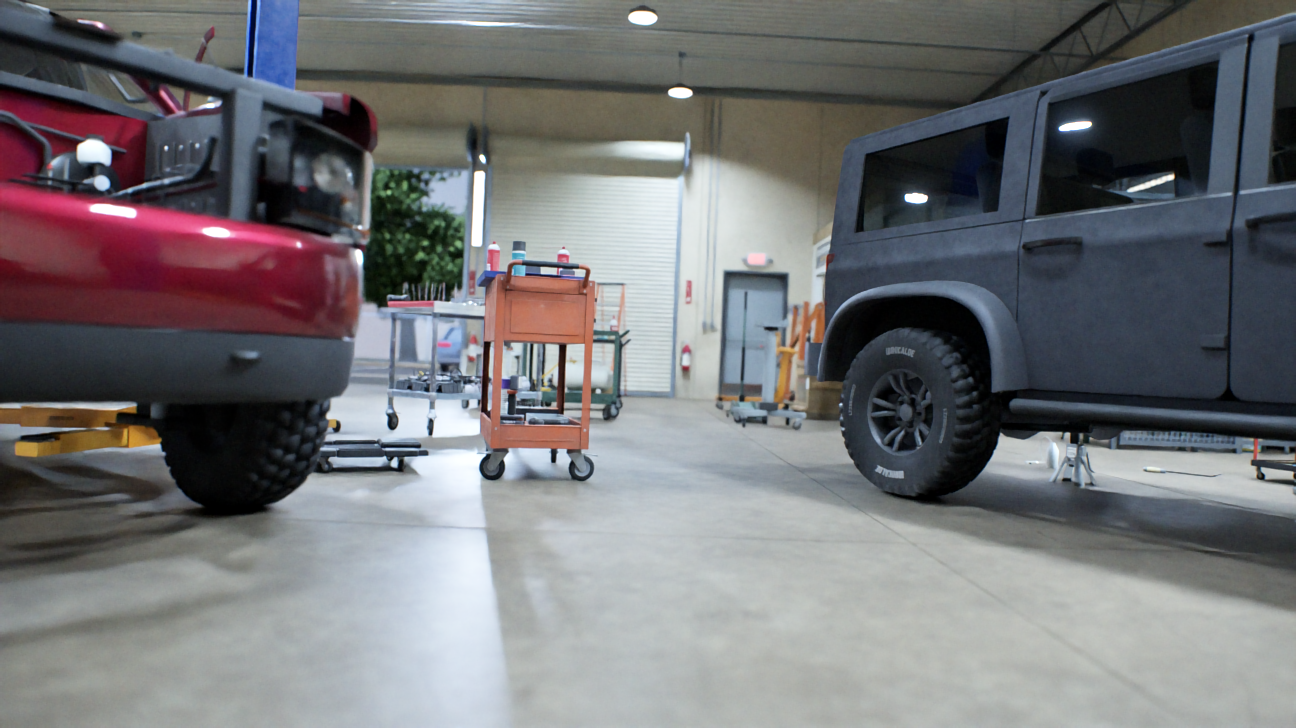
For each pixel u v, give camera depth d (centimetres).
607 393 808.5
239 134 212.7
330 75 1322.2
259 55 421.5
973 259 358.8
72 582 191.0
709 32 981.0
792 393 1086.8
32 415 410.8
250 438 260.3
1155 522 336.8
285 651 155.6
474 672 150.2
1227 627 193.1
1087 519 338.9
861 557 255.9
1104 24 1027.0
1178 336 283.7
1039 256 330.9
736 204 1347.1
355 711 131.2
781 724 133.6
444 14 1089.8
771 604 201.6
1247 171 266.9
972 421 349.4
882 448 389.5
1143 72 304.5
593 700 140.2
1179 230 283.1
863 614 196.0
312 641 161.7
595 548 253.9
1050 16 1010.9
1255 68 269.0
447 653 159.2
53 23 179.6
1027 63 1157.9
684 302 1347.2
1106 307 306.7
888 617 194.3
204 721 124.3
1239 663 168.0
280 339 209.7
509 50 1213.6
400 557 231.8
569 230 1336.4
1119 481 470.2
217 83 210.3
